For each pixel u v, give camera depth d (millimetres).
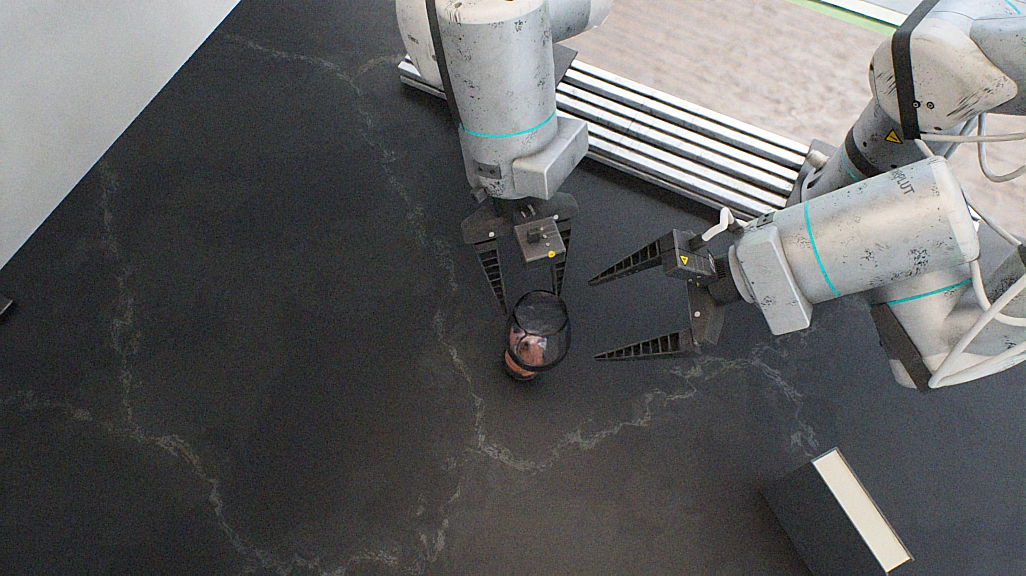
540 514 980
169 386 1075
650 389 1048
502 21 576
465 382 1062
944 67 707
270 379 1074
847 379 1044
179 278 1151
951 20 712
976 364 653
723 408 1032
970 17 710
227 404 1060
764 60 2250
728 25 2315
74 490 1016
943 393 1030
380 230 1175
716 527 965
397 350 1087
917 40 716
